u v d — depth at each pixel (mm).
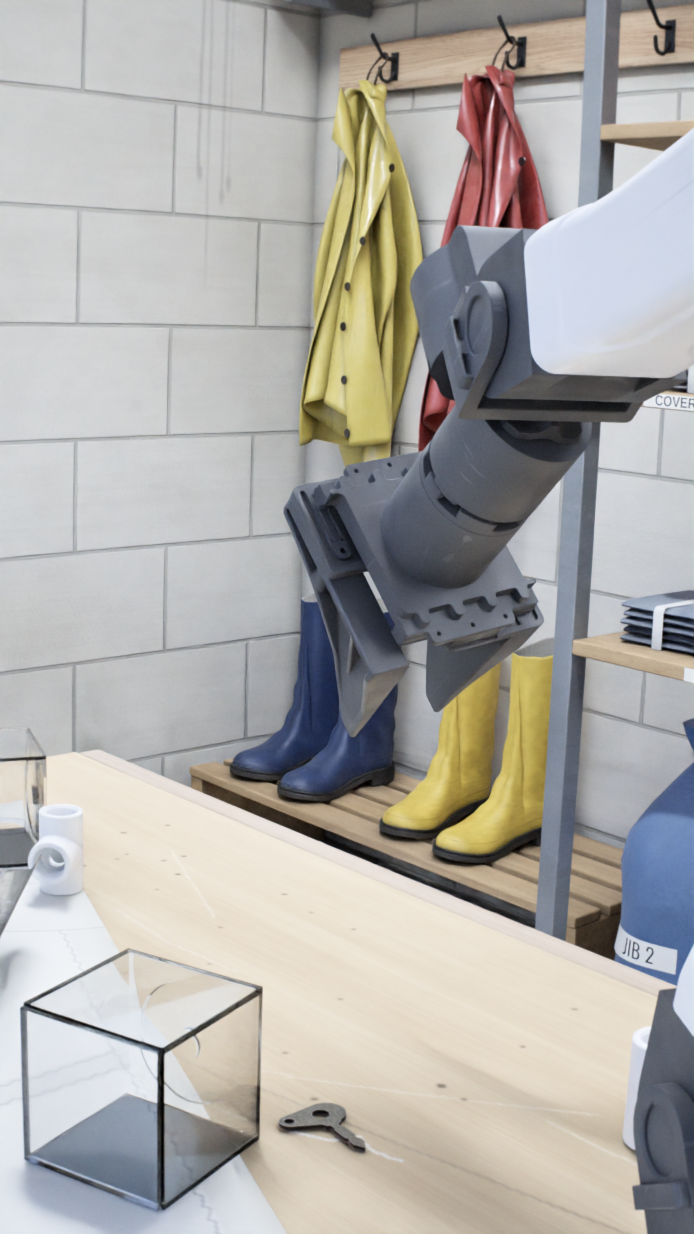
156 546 3333
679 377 616
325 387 3236
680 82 2702
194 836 1149
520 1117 756
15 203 2978
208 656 3473
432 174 3177
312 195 3448
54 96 2991
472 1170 706
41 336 3066
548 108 2932
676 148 504
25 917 982
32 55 2943
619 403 673
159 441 3293
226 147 3276
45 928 966
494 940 976
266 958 937
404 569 751
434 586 753
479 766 3077
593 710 3004
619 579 2926
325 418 3299
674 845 2284
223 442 3403
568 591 2303
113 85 3072
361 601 762
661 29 2695
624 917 2374
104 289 3142
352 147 3148
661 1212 489
